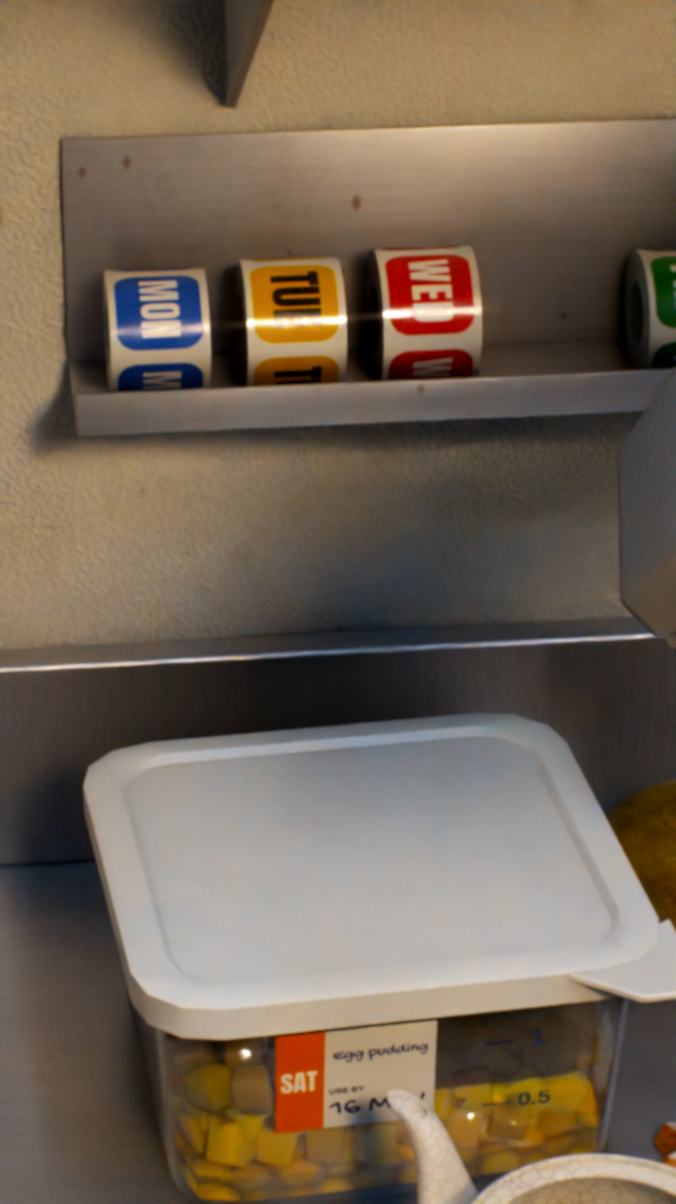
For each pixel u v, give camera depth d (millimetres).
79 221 1359
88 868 1470
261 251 1375
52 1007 1370
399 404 1334
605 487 1450
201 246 1370
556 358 1392
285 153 1357
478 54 1355
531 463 1440
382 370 1342
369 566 1453
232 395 1324
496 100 1364
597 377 1340
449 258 1343
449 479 1439
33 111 1342
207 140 1350
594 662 1461
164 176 1355
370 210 1373
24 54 1331
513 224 1383
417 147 1363
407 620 1467
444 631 1458
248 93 1350
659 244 1395
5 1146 1283
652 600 879
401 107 1361
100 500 1422
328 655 1443
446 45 1351
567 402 1343
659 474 889
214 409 1325
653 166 1379
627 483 907
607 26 1356
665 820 1376
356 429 1423
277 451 1423
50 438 1407
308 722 1456
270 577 1449
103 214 1359
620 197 1384
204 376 1334
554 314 1404
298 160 1359
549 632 1458
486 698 1462
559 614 1475
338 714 1456
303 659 1442
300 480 1430
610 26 1356
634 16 1356
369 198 1370
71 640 1451
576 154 1373
